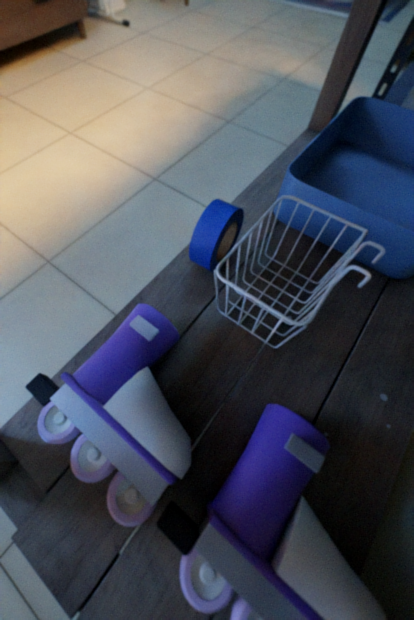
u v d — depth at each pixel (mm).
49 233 788
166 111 1103
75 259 742
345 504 357
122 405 341
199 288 519
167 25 1540
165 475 305
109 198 857
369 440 393
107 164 940
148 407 345
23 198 859
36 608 418
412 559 320
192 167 930
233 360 451
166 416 348
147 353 389
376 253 507
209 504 338
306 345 463
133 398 348
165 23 1555
